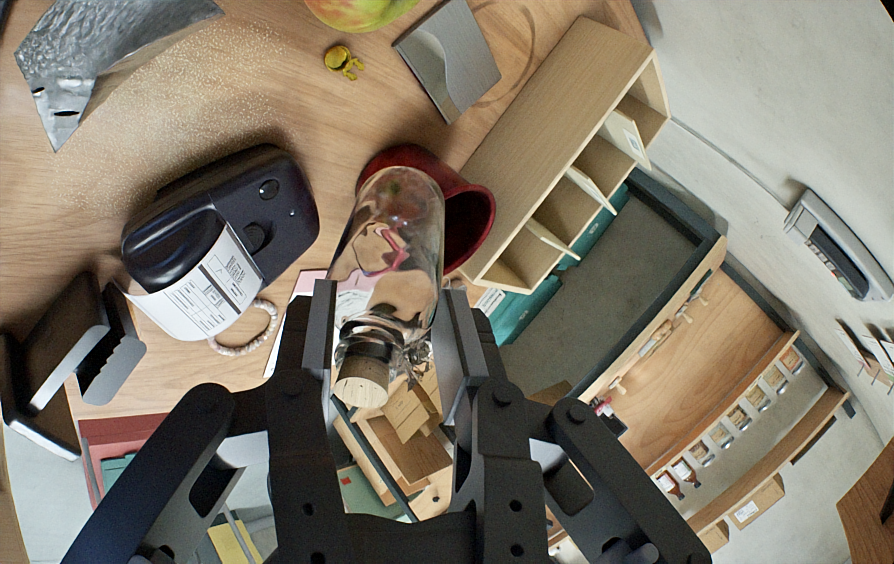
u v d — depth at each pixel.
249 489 2.494
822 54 0.167
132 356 0.225
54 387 0.186
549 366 2.152
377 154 0.314
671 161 0.997
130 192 0.210
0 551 0.204
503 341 1.912
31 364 0.186
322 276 0.373
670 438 1.678
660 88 0.328
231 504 2.510
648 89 0.353
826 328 0.895
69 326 0.193
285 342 0.103
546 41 0.322
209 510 0.077
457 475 0.098
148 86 0.175
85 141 0.169
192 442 0.070
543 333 2.182
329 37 0.221
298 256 0.289
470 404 0.098
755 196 0.641
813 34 0.158
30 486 1.141
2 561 0.196
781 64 0.236
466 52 0.280
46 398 0.183
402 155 0.304
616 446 0.088
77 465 1.293
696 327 1.636
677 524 0.071
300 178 0.253
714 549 1.273
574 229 0.443
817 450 1.192
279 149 0.240
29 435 0.170
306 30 0.209
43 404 0.183
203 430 0.073
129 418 1.153
